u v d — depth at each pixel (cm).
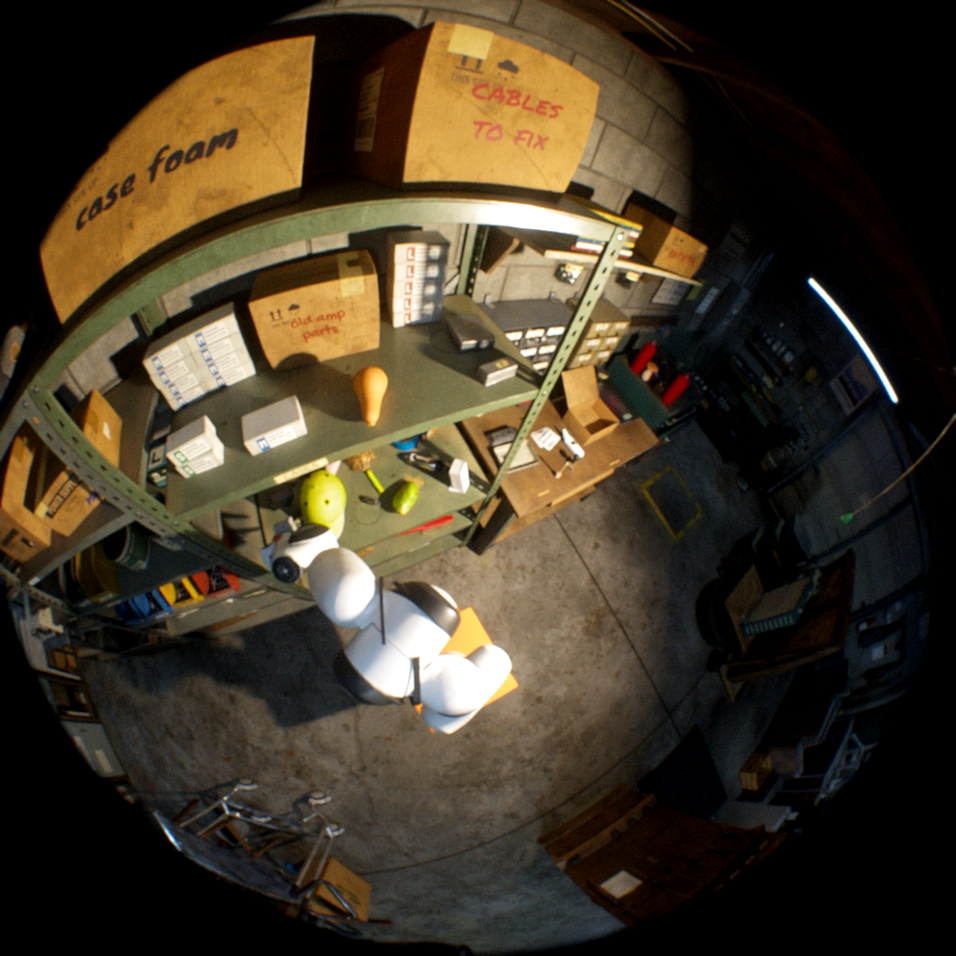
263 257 47.5
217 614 97.0
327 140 31.1
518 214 29.0
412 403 60.9
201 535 46.5
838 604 91.4
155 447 58.2
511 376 70.4
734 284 150.5
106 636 72.1
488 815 98.8
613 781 115.4
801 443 205.0
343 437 54.0
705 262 122.0
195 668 106.7
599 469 133.2
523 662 159.6
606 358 135.0
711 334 193.9
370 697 31.4
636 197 72.6
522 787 113.2
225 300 49.6
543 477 125.2
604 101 34.6
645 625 181.4
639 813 73.8
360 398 54.8
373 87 15.2
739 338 257.7
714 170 59.1
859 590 132.1
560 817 98.6
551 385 70.3
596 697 151.3
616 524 219.9
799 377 200.1
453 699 35.0
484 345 71.9
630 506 230.9
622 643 172.9
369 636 35.6
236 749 86.6
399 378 63.8
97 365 30.1
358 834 74.2
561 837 82.8
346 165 31.9
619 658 167.0
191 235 15.2
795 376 204.8
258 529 95.1
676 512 237.3
